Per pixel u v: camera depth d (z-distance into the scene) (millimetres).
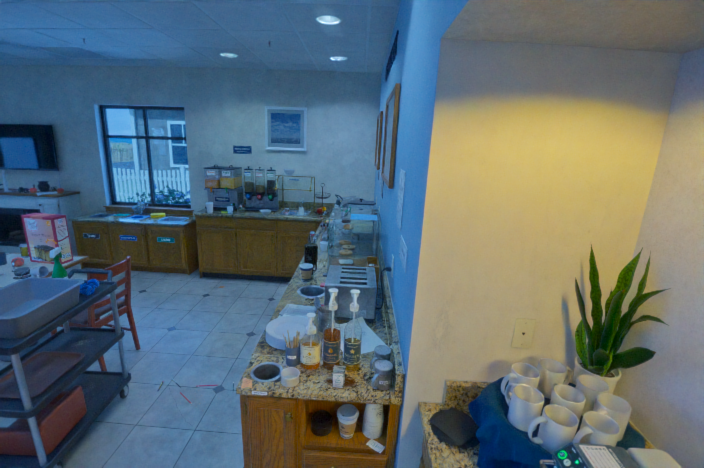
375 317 1913
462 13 779
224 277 4713
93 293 2125
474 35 927
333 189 4878
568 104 1002
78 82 4626
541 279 1146
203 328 3439
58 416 1854
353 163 4774
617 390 1142
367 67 4165
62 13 2582
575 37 890
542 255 1124
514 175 1062
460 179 1072
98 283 2206
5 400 1694
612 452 749
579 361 1178
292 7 2380
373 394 1316
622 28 802
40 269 2655
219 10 2478
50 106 4722
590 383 1048
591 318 1176
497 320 1191
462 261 1140
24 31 3047
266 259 4521
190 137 4765
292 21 2665
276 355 1531
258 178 4878
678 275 943
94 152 4869
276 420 1373
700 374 860
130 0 2333
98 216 4881
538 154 1043
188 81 4574
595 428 902
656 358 998
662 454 747
